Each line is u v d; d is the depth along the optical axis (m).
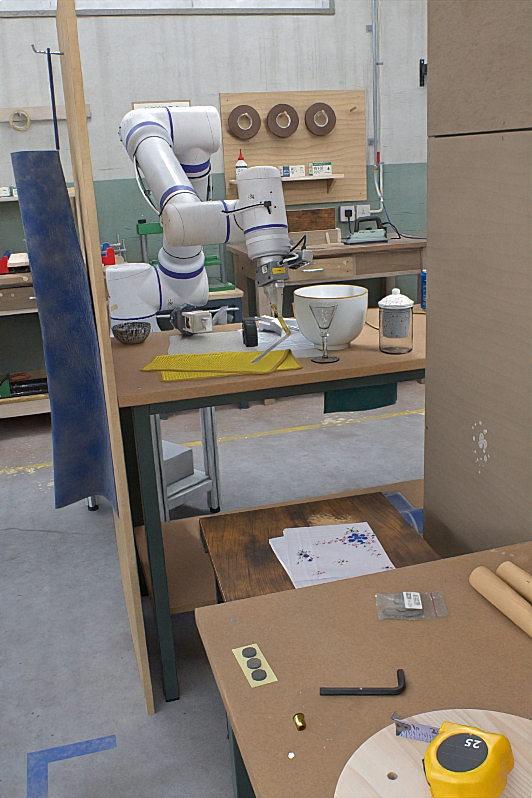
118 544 2.189
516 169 1.236
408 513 2.085
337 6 4.131
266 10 4.026
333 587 1.159
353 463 3.227
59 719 1.796
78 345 1.778
